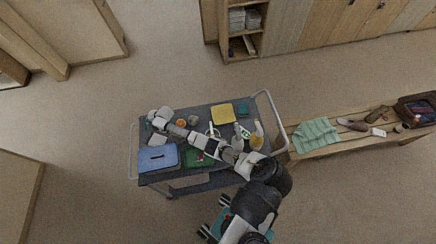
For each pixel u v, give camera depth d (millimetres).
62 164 2127
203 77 2658
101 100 2541
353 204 1804
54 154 2191
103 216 1850
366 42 2852
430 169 1927
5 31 2031
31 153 2210
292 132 1716
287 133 1713
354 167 1970
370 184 1884
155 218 1821
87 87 2663
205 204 1862
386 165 1966
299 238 1692
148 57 2903
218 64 2767
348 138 1664
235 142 1090
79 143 2245
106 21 2401
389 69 2581
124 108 2461
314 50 2818
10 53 2532
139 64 2838
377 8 2393
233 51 2790
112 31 2525
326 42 2739
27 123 2415
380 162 1983
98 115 2426
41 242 1766
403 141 2014
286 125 1752
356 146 1626
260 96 2458
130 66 2826
